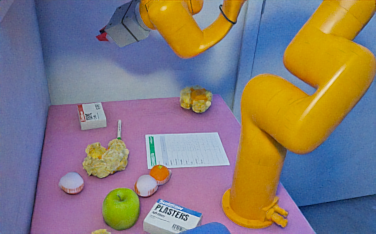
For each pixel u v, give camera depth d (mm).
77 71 1128
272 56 1293
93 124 993
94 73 1147
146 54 1159
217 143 978
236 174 715
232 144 982
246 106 634
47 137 951
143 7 776
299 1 1206
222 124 1068
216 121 1080
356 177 1808
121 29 814
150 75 1203
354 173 1786
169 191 806
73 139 951
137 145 948
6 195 553
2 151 550
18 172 643
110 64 1145
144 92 1231
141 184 758
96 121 992
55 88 1139
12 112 634
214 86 1293
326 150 1640
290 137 549
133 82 1200
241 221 730
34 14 968
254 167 668
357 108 1549
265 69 1315
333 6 582
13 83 659
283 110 561
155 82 1222
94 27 1070
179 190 811
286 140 557
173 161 897
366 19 584
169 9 664
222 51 1226
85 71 1135
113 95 1206
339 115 552
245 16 1180
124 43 850
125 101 1148
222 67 1260
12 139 618
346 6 573
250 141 652
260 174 672
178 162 895
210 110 1135
